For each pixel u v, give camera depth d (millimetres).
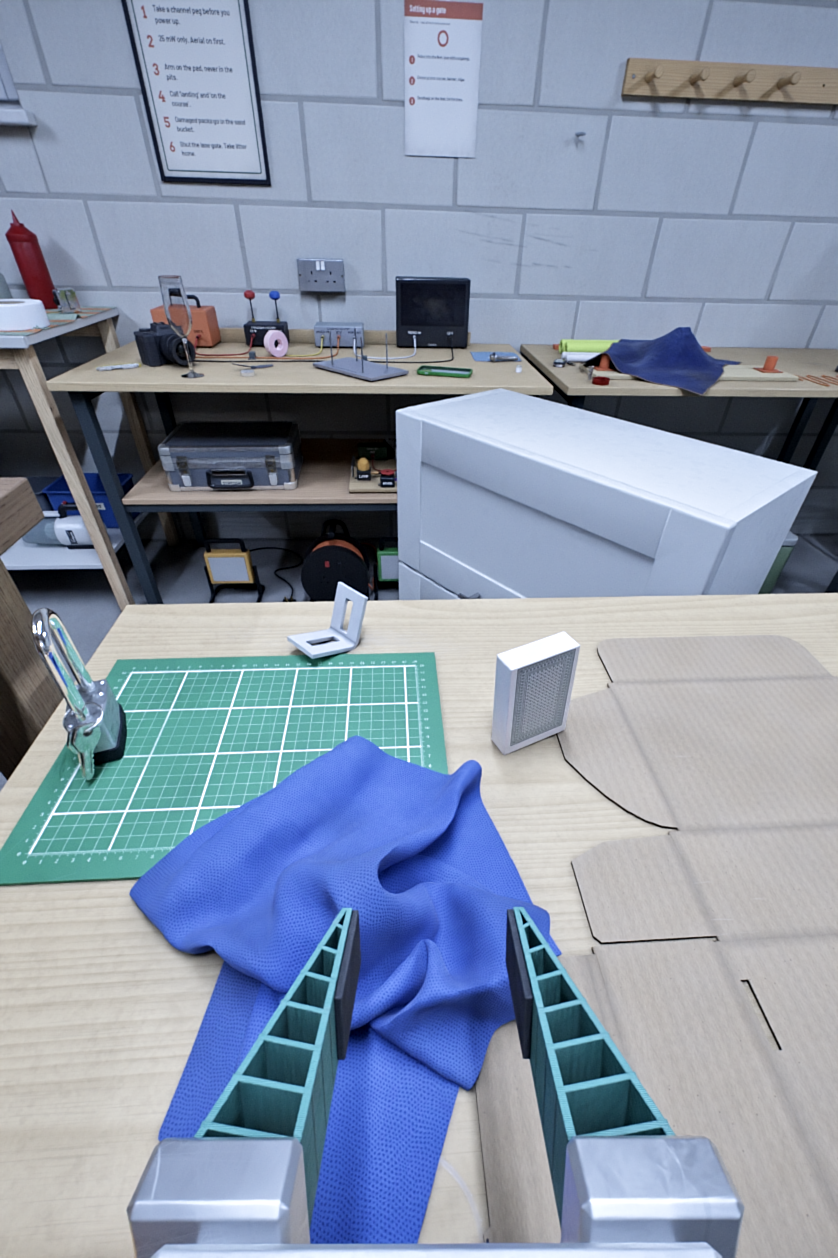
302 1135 98
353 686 475
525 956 141
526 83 1495
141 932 311
